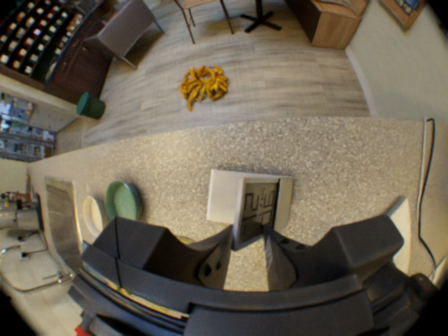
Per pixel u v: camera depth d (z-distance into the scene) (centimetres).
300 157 16.8
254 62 115.6
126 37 110.2
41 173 42.6
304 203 16.0
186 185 19.8
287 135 17.5
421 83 23.7
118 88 156.8
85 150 27.7
